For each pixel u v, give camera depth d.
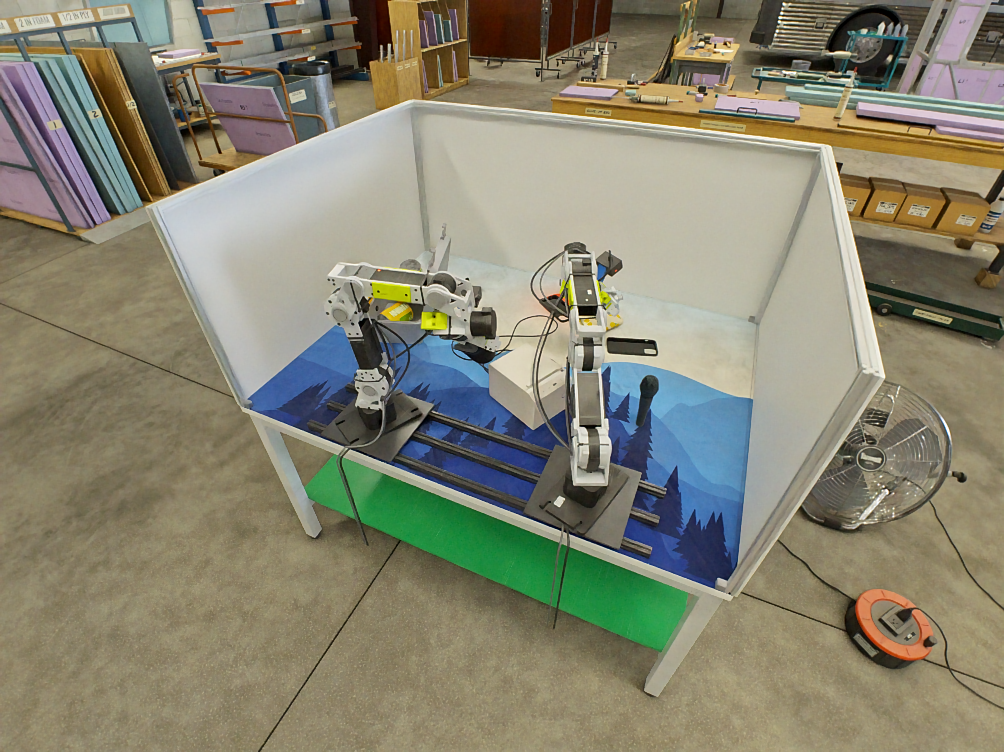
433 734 1.437
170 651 1.610
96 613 1.702
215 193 1.205
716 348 1.650
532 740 1.424
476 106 1.724
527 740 1.424
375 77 7.017
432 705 1.495
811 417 0.853
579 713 1.475
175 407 2.499
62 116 3.748
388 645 1.630
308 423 1.374
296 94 5.319
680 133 1.497
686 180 1.589
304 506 1.796
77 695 1.503
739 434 1.356
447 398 1.476
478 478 1.252
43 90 3.536
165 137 4.646
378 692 1.522
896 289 3.129
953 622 1.650
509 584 1.549
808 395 0.909
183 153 4.674
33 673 1.548
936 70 6.080
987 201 3.576
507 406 1.425
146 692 1.514
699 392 1.487
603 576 1.566
